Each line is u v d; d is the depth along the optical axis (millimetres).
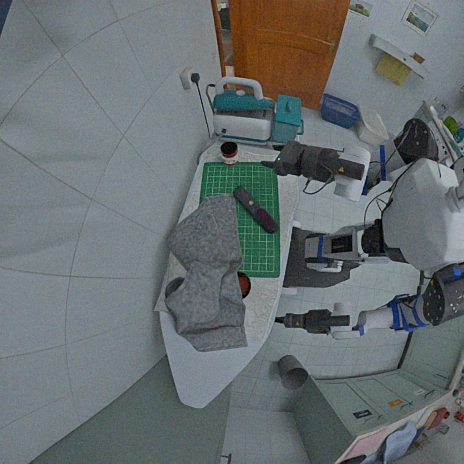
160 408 492
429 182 205
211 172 666
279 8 610
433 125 801
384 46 514
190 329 523
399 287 1251
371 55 778
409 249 274
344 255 643
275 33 939
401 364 964
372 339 1172
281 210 610
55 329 243
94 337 384
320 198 1541
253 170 653
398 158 326
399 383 667
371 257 542
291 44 1025
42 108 131
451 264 162
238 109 609
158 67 383
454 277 152
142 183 539
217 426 459
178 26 325
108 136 336
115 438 217
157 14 209
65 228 281
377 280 1307
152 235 679
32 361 140
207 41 554
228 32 2964
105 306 442
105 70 221
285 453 524
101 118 290
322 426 597
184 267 587
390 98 1173
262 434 776
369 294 1288
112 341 473
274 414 1053
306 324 509
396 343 1101
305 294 1360
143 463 157
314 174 370
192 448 300
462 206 124
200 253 578
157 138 543
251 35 1025
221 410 580
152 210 641
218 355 513
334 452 313
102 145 328
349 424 433
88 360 341
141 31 222
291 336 1287
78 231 321
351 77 1238
